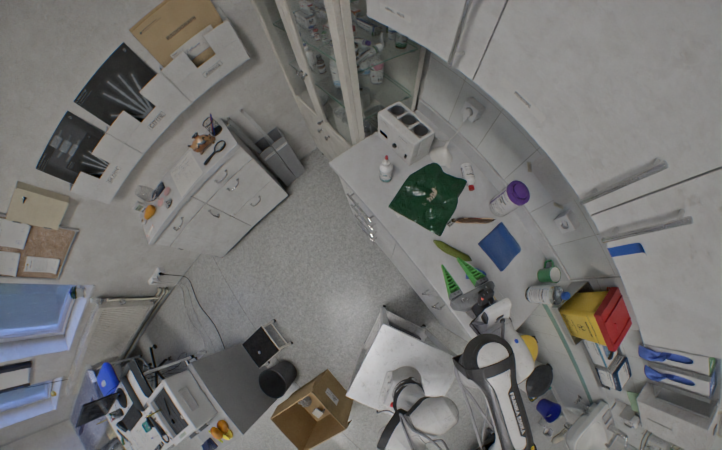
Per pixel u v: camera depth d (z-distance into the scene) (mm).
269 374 1605
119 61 276
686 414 295
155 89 469
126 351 1577
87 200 544
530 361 366
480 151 809
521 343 389
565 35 131
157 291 1572
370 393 849
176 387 863
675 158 115
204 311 1763
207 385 1046
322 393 1386
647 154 149
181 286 1772
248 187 1269
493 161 789
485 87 312
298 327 1759
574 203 565
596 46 112
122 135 492
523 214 834
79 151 369
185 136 822
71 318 833
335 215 1790
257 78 843
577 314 665
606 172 228
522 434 257
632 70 98
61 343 775
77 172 412
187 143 868
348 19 327
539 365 1338
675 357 341
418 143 727
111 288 1033
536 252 874
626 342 609
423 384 850
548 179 603
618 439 887
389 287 1769
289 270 1775
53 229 422
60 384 808
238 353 1529
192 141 885
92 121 349
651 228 180
